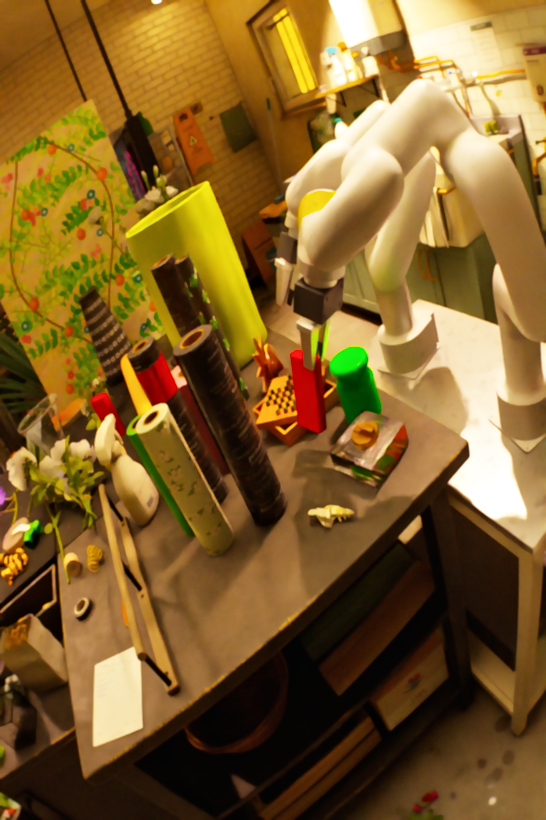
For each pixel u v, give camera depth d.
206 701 0.604
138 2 3.412
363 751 1.041
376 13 2.047
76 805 0.812
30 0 2.238
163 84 3.816
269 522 0.790
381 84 2.569
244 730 0.900
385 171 0.551
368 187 0.558
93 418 1.416
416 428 0.798
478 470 0.781
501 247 0.533
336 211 0.577
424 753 1.127
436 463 0.718
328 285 0.697
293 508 0.798
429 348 1.071
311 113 3.424
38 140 1.419
